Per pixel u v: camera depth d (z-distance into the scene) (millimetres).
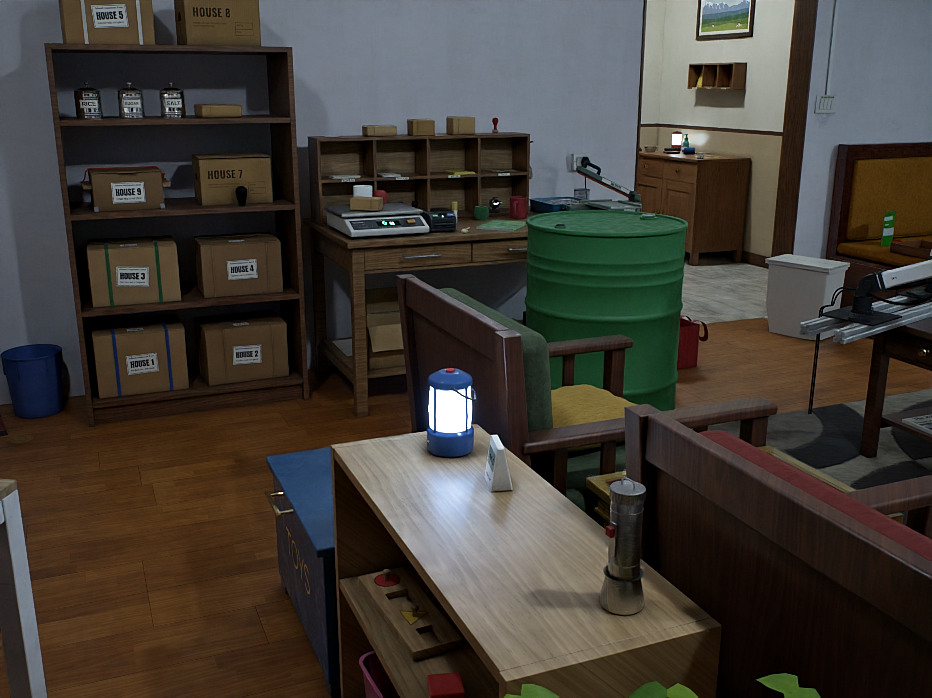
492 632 1274
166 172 4177
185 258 4305
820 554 1182
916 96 5734
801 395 4291
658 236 3224
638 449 1545
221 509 3141
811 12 5308
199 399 4058
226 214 4325
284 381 4167
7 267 4028
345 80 4377
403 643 1750
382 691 2055
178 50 3653
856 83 5531
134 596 2609
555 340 3367
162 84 4078
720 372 4630
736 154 7421
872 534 1121
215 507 3155
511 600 1353
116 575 2720
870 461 3523
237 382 4141
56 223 4058
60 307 4151
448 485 1739
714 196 7220
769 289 5332
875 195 5665
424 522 1592
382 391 4341
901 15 5531
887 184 5679
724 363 4779
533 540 1530
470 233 3995
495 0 4557
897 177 5695
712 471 1374
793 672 1306
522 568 1442
